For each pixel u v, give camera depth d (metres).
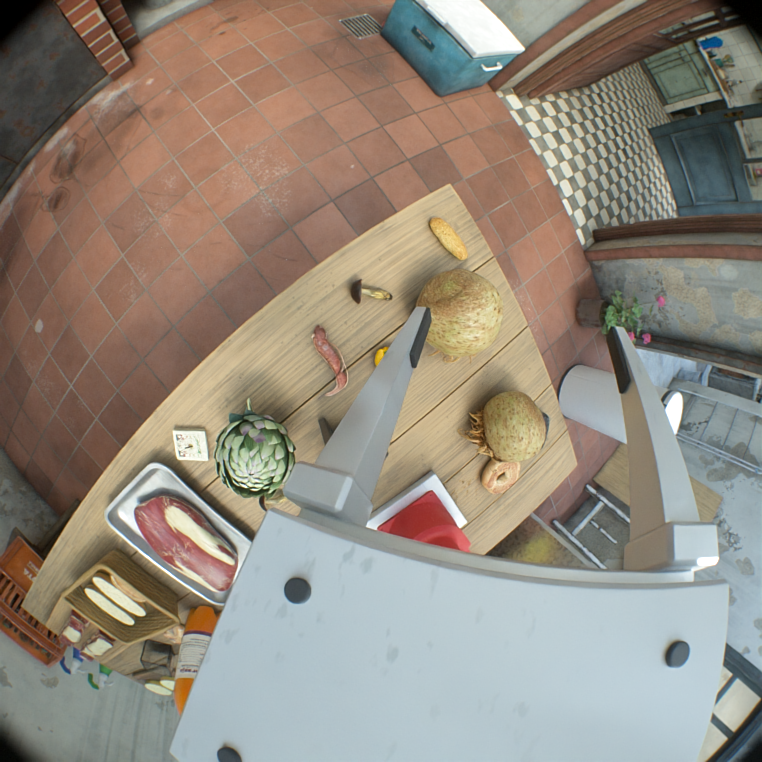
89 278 0.788
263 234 0.981
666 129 1.188
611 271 1.332
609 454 1.998
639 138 1.357
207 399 0.395
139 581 0.384
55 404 0.838
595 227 1.404
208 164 0.829
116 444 0.984
